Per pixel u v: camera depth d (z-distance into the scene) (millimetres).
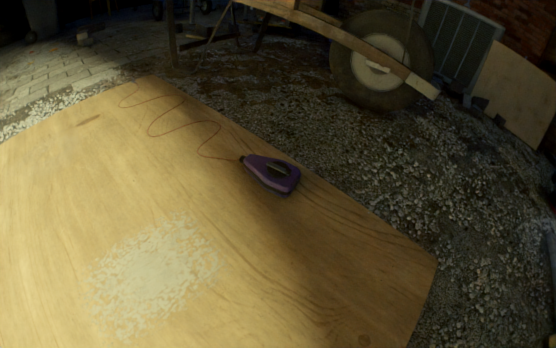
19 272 256
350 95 838
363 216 473
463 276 400
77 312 254
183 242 378
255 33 1637
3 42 2179
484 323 322
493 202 589
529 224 553
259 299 333
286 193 464
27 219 329
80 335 233
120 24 1978
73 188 409
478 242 472
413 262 408
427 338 311
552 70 1320
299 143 623
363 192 528
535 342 273
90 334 239
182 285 327
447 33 1391
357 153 636
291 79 950
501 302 353
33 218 335
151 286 315
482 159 782
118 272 316
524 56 1882
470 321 328
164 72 882
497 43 1116
